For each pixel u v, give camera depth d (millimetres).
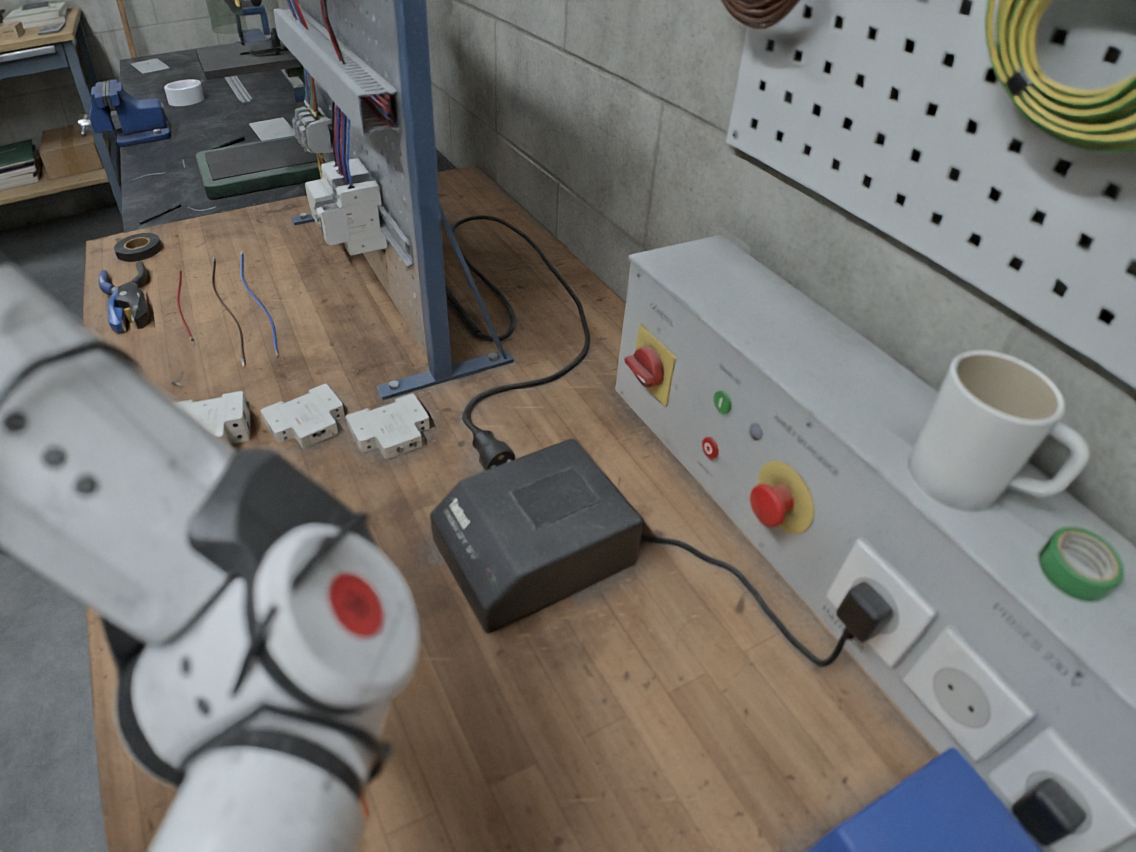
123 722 277
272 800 227
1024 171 451
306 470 742
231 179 1349
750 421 638
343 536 285
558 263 1100
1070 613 417
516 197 1269
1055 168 442
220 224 1163
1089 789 399
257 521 266
